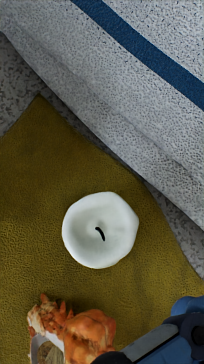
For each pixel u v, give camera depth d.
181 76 0.354
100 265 0.243
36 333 0.338
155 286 0.352
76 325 0.299
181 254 0.355
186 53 0.356
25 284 0.353
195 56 0.354
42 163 0.366
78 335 0.296
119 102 0.349
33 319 0.335
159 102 0.351
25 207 0.361
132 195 0.362
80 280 0.354
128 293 0.352
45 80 0.358
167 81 0.354
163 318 0.349
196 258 0.356
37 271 0.355
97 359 0.122
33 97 0.374
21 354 0.346
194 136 0.347
